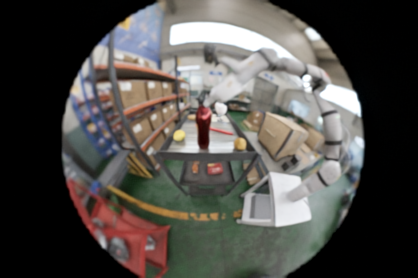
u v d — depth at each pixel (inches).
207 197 31.64
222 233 17.93
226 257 8.71
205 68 121.98
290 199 9.11
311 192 5.06
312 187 5.13
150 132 31.58
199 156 11.52
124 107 13.87
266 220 15.65
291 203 8.43
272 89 155.45
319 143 22.39
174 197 29.33
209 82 144.95
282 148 17.72
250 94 163.27
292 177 13.81
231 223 21.48
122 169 19.91
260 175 29.57
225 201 30.24
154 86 26.66
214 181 21.96
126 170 26.63
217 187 31.96
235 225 20.63
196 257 8.46
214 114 33.18
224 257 8.77
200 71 125.96
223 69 124.65
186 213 24.18
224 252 10.72
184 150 13.84
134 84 14.61
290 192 10.00
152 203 23.79
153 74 26.53
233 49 89.16
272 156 23.40
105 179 8.30
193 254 9.45
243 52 91.92
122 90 10.75
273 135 20.28
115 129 41.60
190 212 24.85
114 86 7.00
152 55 62.72
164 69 108.30
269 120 22.79
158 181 34.27
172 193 30.77
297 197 7.62
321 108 3.83
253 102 188.21
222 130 19.90
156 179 34.93
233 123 23.31
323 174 3.66
